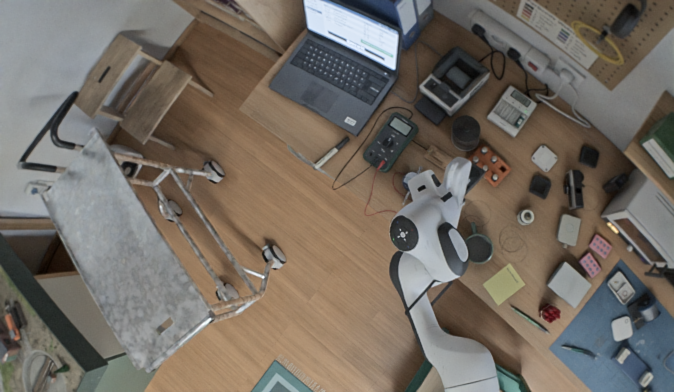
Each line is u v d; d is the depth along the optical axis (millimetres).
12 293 1668
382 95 1289
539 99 1187
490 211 1285
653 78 711
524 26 952
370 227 2128
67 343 1642
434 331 995
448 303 2092
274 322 2299
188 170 2078
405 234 917
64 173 1445
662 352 1199
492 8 977
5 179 1859
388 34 1093
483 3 984
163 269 1390
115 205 1405
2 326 1689
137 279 1418
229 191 2263
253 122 2186
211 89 2212
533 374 2038
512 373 1958
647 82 744
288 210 2206
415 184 1016
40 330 1647
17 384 1732
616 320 1220
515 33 1023
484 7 1002
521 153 1237
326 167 1379
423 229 904
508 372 1936
